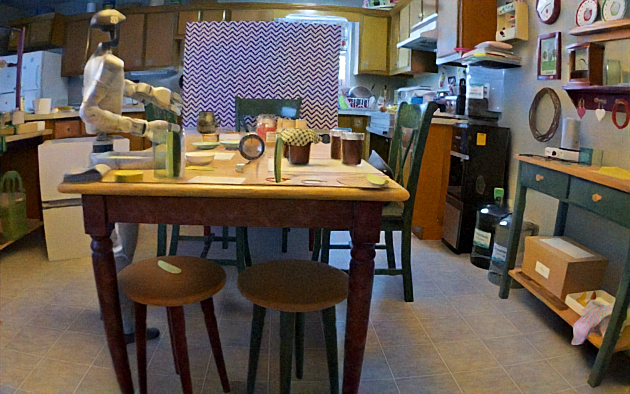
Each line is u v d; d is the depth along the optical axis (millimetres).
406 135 3128
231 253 2664
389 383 1400
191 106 3085
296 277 1203
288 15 4655
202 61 3014
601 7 1571
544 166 1702
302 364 1393
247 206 1003
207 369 1429
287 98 3139
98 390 1202
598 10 1632
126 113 4451
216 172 1085
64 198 2229
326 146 1905
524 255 2002
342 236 3131
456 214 2768
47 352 1350
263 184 946
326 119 3199
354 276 1062
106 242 1000
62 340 1456
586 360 1434
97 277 1004
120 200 974
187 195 922
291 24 3012
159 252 1992
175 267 1173
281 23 3002
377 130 3603
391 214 1956
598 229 1766
